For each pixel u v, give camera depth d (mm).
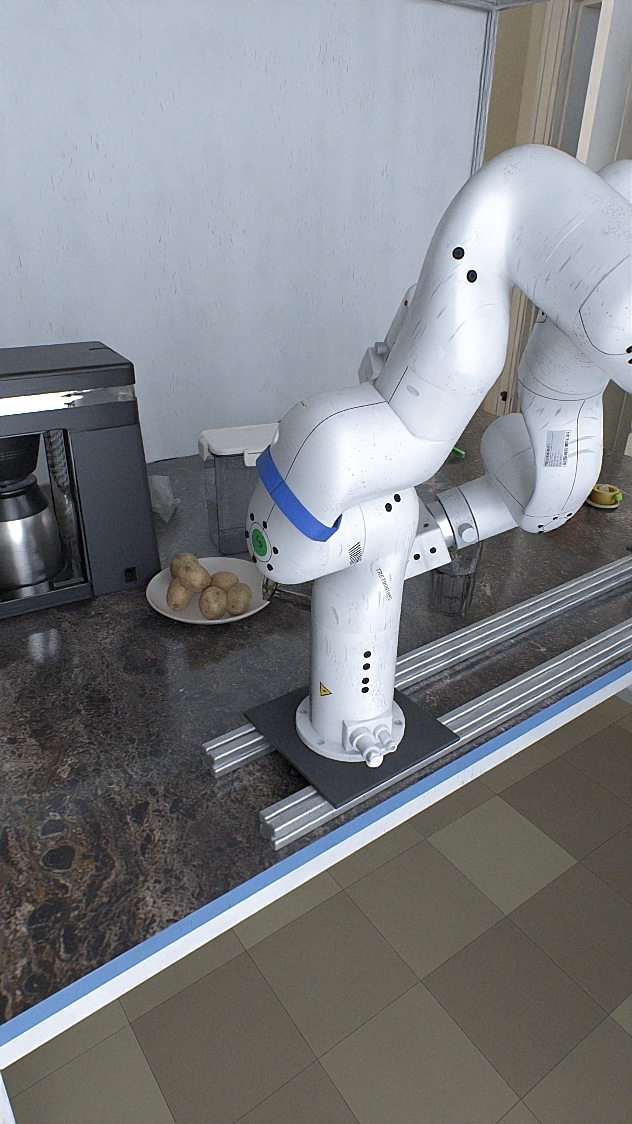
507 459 823
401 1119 1235
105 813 767
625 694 1940
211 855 722
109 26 1335
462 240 503
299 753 799
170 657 1018
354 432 552
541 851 1727
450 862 1694
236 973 1452
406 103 1757
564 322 505
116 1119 1230
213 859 717
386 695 786
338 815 769
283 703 875
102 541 1126
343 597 722
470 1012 1393
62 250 1429
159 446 1717
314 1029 1360
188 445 1750
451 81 1808
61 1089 1269
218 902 682
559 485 744
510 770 1962
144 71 1393
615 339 478
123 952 631
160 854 722
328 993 1420
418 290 535
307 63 1571
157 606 1113
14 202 1348
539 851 1727
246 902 726
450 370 535
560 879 1659
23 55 1277
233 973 1452
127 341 1572
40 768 824
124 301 1536
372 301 1922
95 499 1094
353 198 1766
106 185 1429
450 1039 1349
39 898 677
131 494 1119
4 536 1079
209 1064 1305
